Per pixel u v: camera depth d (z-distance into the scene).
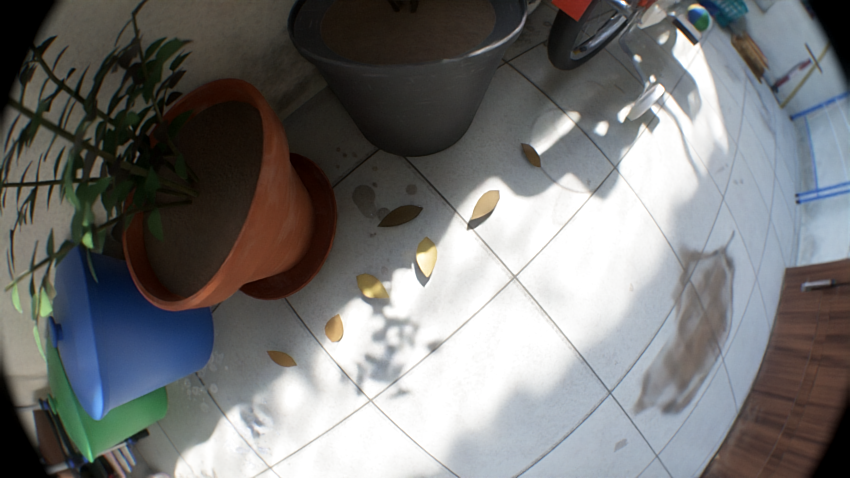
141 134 0.126
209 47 0.229
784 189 0.475
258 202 0.203
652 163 0.463
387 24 0.248
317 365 0.410
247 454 0.378
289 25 0.217
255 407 0.395
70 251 0.141
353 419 0.398
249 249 0.210
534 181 0.453
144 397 0.308
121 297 0.205
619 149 0.465
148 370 0.226
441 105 0.296
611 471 0.373
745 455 0.231
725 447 0.326
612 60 0.502
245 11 0.226
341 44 0.244
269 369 0.407
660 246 0.438
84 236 0.080
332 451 0.387
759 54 0.464
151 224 0.175
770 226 0.450
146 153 0.155
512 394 0.405
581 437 0.389
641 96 0.413
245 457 0.376
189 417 0.383
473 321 0.422
